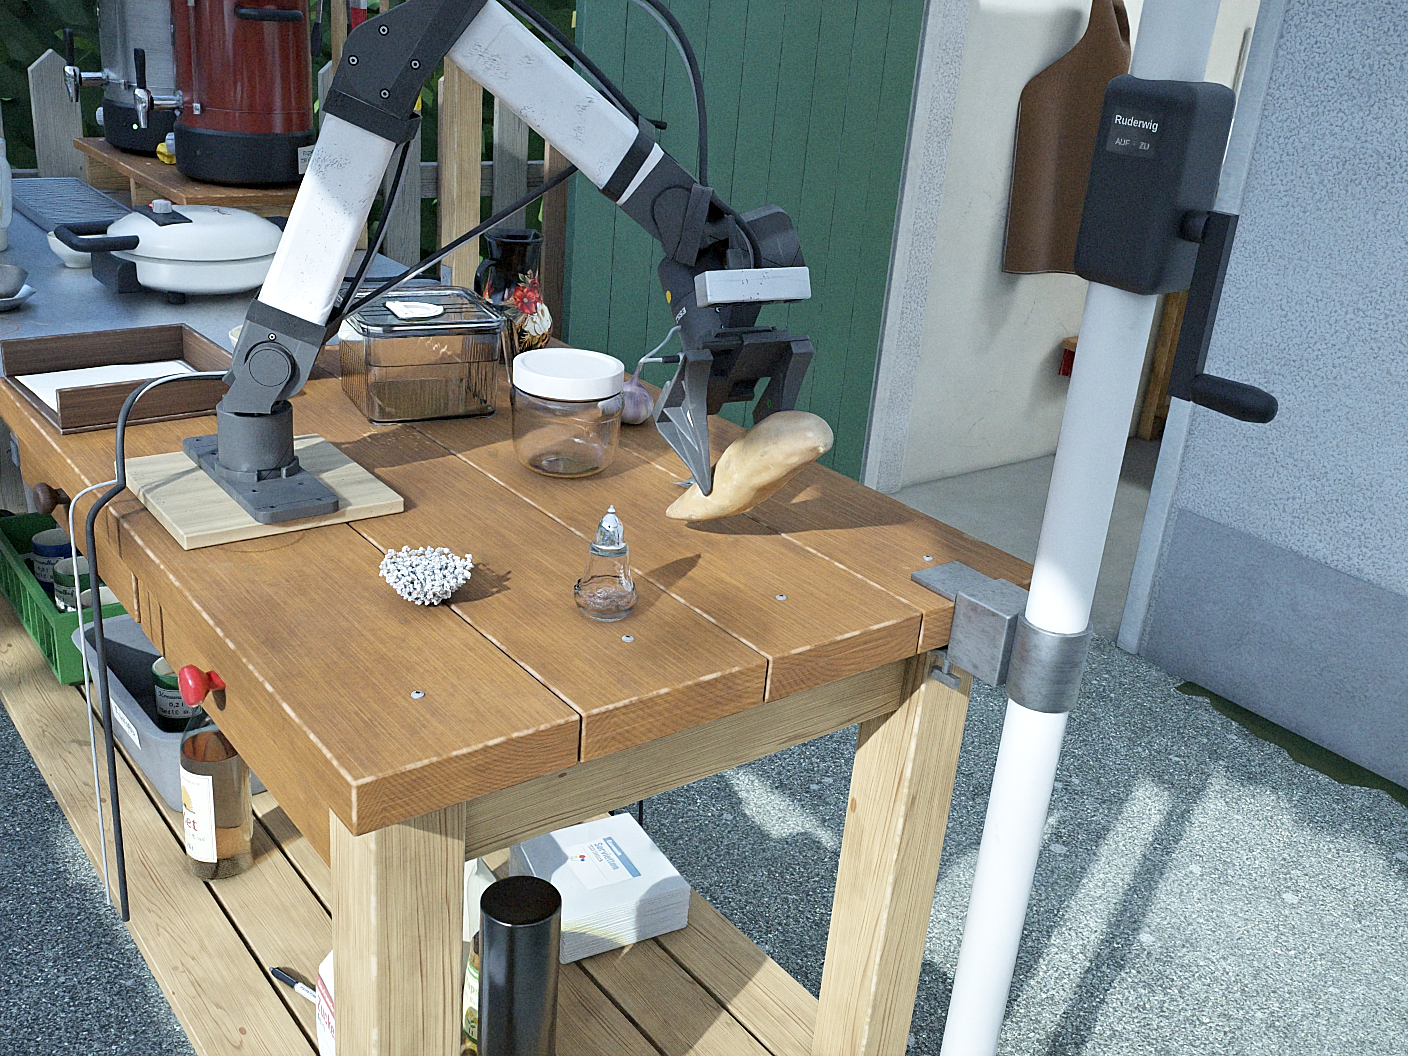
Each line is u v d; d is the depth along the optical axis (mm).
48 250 1980
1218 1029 1961
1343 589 2650
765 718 1123
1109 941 2123
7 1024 1777
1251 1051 1925
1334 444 2625
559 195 3195
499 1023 1249
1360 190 2503
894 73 3246
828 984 1388
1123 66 3645
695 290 1152
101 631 1150
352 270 2025
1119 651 3070
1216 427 2817
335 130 1075
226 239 1755
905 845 1277
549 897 1248
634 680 955
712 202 1114
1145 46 902
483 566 1108
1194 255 939
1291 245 2624
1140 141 907
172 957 1489
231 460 1167
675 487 1311
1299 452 2684
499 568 1108
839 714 1182
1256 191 2661
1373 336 2530
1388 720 2624
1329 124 2527
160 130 2262
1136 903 2218
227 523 1110
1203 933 2161
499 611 1036
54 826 2166
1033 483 4069
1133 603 3038
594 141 1106
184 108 2063
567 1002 1477
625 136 1105
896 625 1083
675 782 1083
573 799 1019
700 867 2209
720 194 3116
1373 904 2270
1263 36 2583
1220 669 2897
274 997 1447
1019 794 1109
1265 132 2626
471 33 1055
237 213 1844
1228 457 2807
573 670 961
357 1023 970
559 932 1246
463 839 936
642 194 1119
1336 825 2483
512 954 1218
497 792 970
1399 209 2454
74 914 1981
